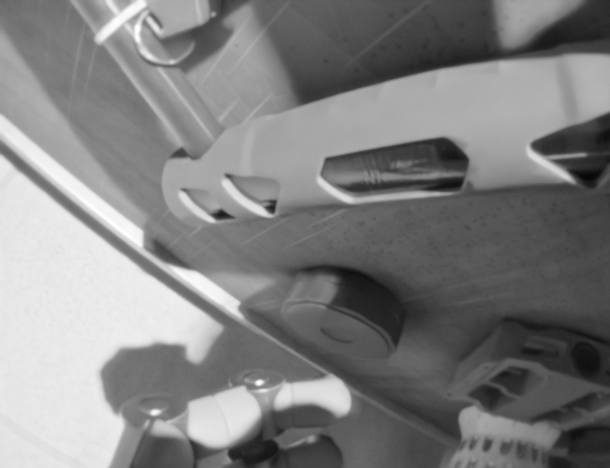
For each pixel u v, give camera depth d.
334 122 0.100
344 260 0.202
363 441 0.479
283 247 0.216
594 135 0.064
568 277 0.143
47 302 0.312
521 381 0.199
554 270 0.144
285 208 0.125
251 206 0.131
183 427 0.077
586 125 0.064
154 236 0.279
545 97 0.066
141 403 0.081
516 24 0.080
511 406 0.211
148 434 0.066
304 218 0.187
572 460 0.280
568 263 0.137
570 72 0.062
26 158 0.242
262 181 0.121
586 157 0.068
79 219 0.347
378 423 0.500
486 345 0.196
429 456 0.542
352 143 0.096
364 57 0.108
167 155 0.188
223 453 0.374
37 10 0.131
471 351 0.229
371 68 0.110
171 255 0.292
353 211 0.168
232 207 0.133
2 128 0.228
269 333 0.325
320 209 0.121
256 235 0.217
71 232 0.340
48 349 0.302
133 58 0.110
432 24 0.091
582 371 0.156
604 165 0.067
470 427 0.302
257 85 0.132
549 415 0.220
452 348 0.236
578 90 0.061
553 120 0.066
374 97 0.094
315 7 0.099
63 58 0.154
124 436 0.068
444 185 0.093
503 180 0.081
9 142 0.233
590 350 0.162
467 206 0.139
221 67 0.130
